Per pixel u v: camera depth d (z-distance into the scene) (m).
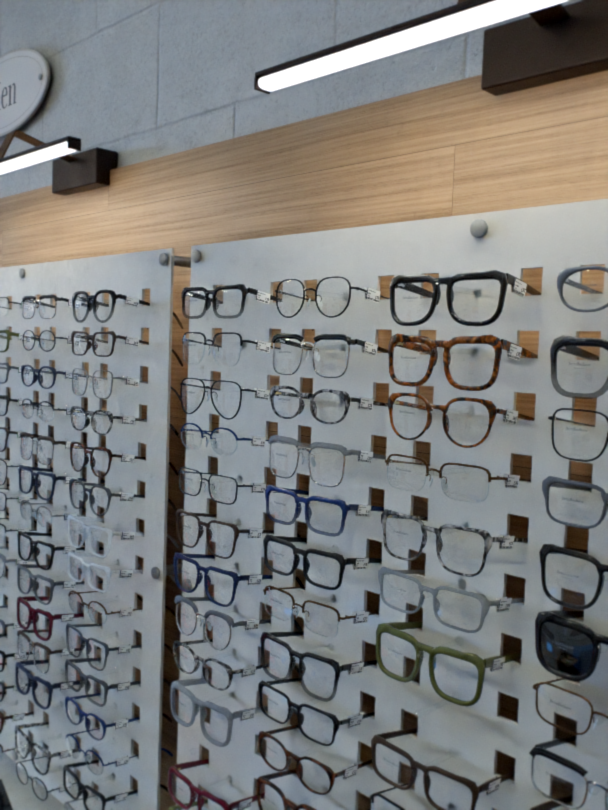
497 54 0.901
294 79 0.908
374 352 0.899
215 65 1.339
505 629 0.804
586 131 0.860
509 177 0.927
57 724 1.486
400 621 0.900
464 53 0.989
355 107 1.094
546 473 0.769
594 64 0.827
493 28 0.905
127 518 1.302
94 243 1.593
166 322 1.214
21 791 1.620
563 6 0.845
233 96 1.307
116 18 1.554
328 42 1.153
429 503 0.869
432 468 0.789
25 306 1.416
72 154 1.592
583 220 0.738
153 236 1.446
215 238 1.318
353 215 1.101
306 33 1.184
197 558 1.169
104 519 1.354
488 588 0.818
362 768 0.945
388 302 0.905
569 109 0.873
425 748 0.879
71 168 1.593
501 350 0.738
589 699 0.742
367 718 0.938
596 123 0.852
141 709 1.283
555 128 0.885
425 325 0.868
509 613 0.801
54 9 1.730
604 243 0.724
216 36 1.335
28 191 1.793
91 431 1.379
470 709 0.836
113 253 1.543
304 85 1.189
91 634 1.391
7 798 1.357
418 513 1.030
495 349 0.738
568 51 0.841
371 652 1.091
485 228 0.807
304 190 1.168
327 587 0.896
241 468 1.094
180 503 1.401
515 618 0.796
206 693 1.159
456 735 0.849
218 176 1.310
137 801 1.296
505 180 0.931
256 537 1.037
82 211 1.625
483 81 0.915
